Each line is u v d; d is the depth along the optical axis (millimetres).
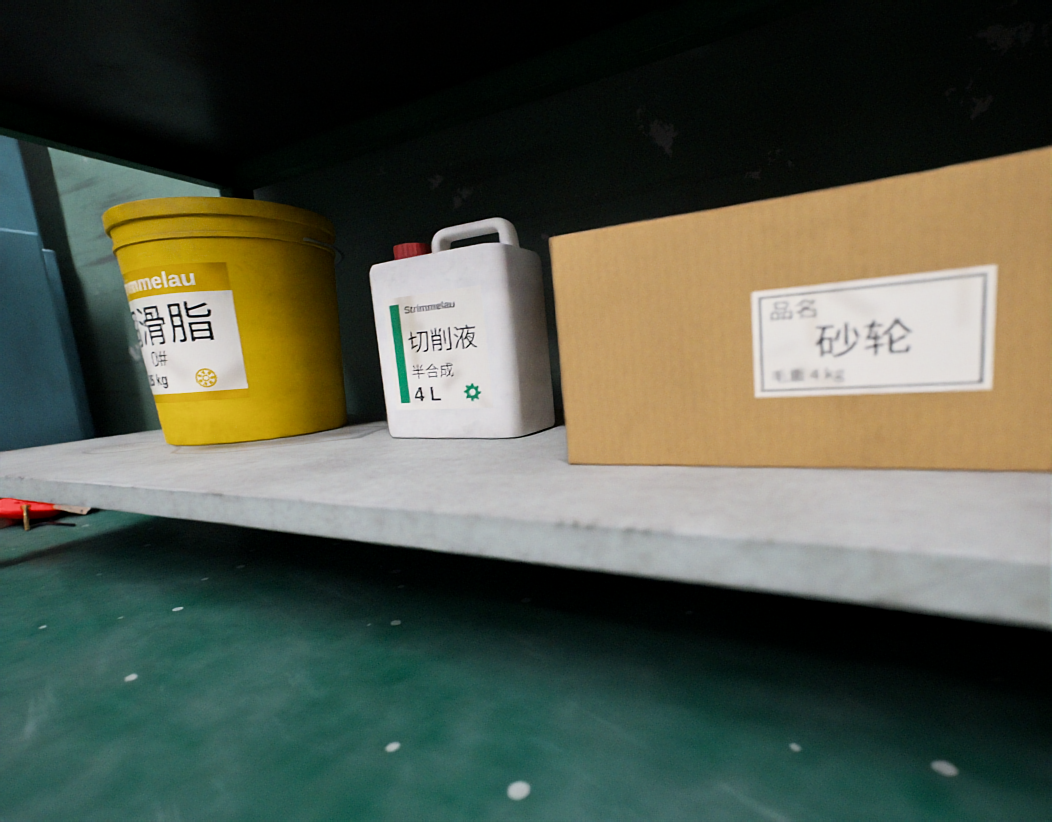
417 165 1097
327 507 389
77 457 745
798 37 776
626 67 823
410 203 1120
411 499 376
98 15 708
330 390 856
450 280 619
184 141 1075
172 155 1106
